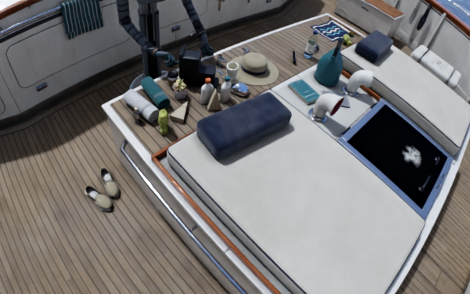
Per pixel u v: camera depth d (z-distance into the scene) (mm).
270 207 1237
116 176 2053
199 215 1305
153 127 1577
